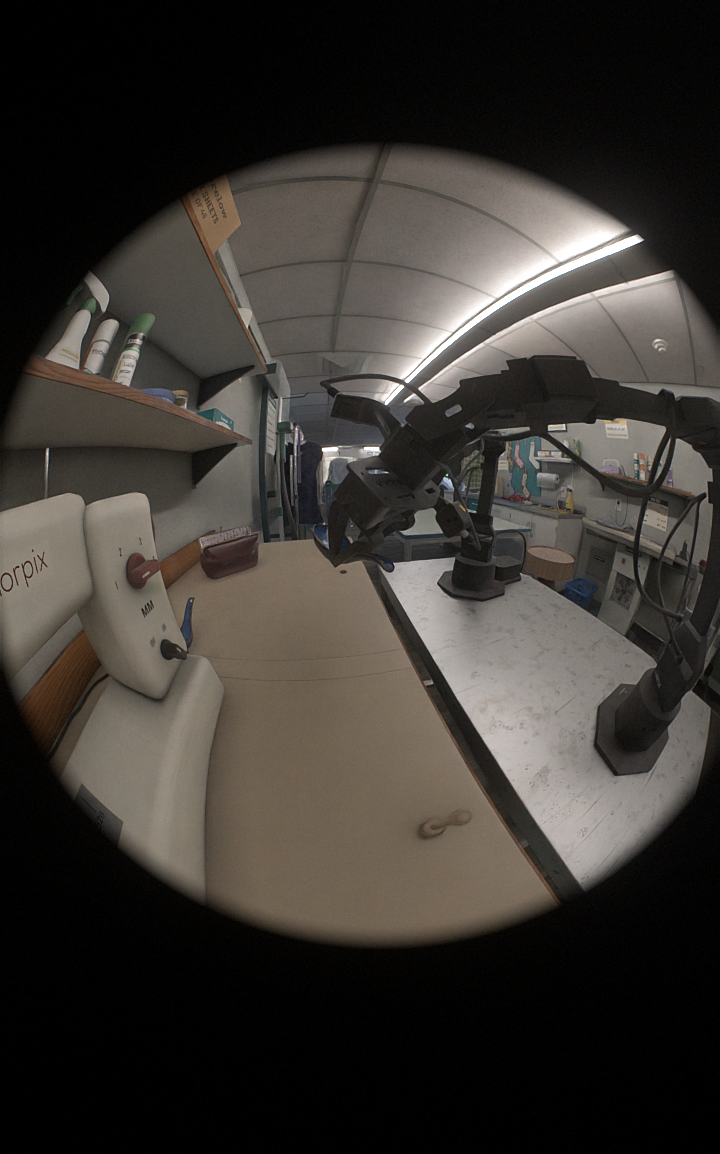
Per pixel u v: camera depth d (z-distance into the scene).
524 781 0.120
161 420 0.246
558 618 0.452
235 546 0.603
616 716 0.124
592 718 0.161
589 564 1.757
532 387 0.110
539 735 0.184
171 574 0.507
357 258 0.428
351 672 0.302
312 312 0.930
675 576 0.602
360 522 0.164
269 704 0.225
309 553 0.818
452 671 0.354
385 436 0.200
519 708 0.246
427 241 0.267
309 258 0.369
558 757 0.131
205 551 0.538
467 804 0.096
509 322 0.803
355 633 0.394
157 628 0.137
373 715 0.228
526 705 0.247
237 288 0.392
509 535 1.935
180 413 0.271
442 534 1.745
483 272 0.426
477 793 0.107
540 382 0.112
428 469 0.192
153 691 0.098
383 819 0.090
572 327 0.557
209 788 0.071
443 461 0.194
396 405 3.288
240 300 0.502
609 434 1.222
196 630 0.339
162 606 0.154
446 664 0.373
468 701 0.284
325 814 0.091
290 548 0.876
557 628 0.415
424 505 0.201
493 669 0.343
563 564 1.367
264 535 1.646
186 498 0.638
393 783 0.135
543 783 0.102
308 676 0.287
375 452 11.640
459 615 0.525
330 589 0.557
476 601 0.582
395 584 0.699
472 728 0.239
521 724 0.215
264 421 1.416
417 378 2.159
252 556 0.676
